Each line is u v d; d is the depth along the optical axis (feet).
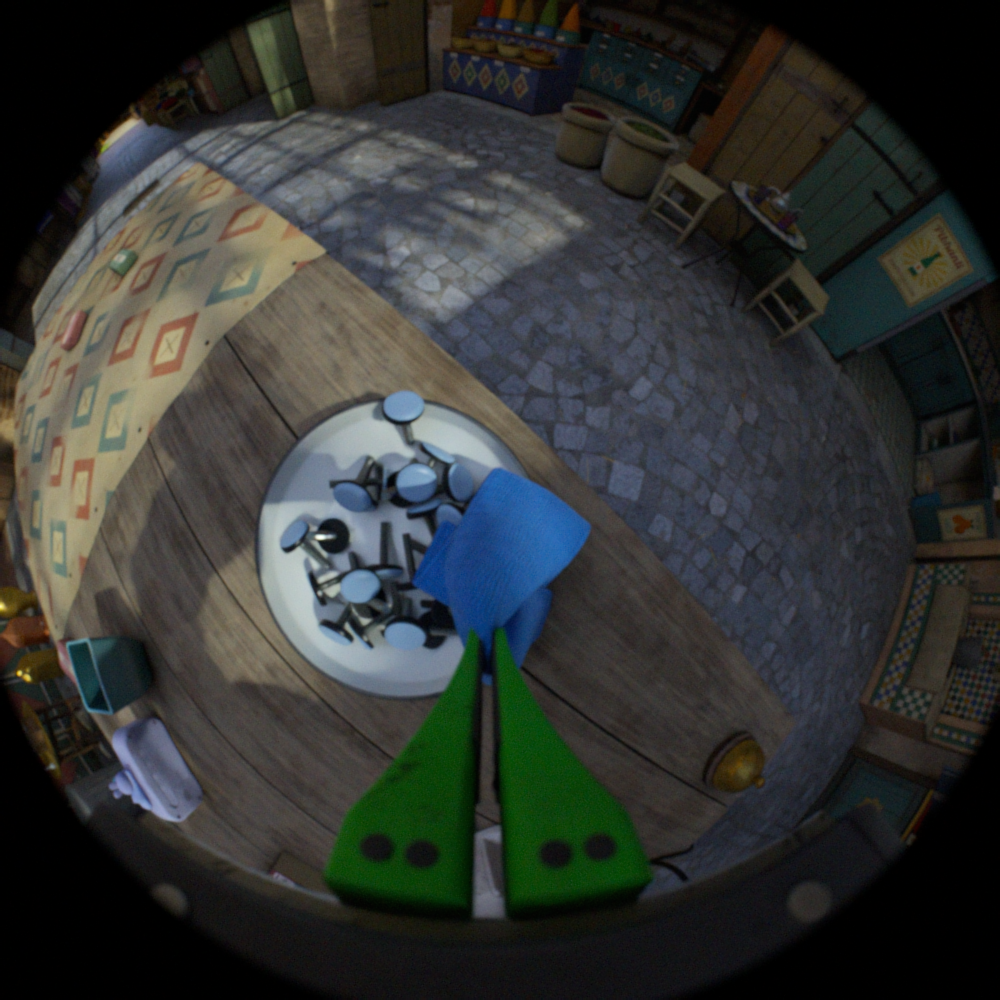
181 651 0.742
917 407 5.034
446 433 0.840
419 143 4.346
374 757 0.789
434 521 0.883
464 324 3.773
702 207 3.372
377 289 3.729
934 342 3.413
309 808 0.714
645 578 0.958
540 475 0.965
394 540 0.865
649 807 0.841
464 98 4.912
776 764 3.400
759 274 4.338
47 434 0.686
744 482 3.917
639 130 3.145
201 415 0.866
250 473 0.868
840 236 2.461
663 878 2.891
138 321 0.859
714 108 4.522
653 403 3.896
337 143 4.215
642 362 3.967
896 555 4.385
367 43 2.662
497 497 0.646
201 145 4.066
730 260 4.657
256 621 0.808
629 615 0.937
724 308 4.366
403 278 3.793
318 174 4.006
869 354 5.191
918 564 4.088
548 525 0.626
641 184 4.138
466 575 0.413
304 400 0.918
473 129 4.576
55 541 0.646
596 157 4.248
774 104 1.528
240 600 0.810
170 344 0.873
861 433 4.572
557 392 3.771
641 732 0.886
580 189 4.456
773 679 3.601
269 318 0.940
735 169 3.077
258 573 0.663
